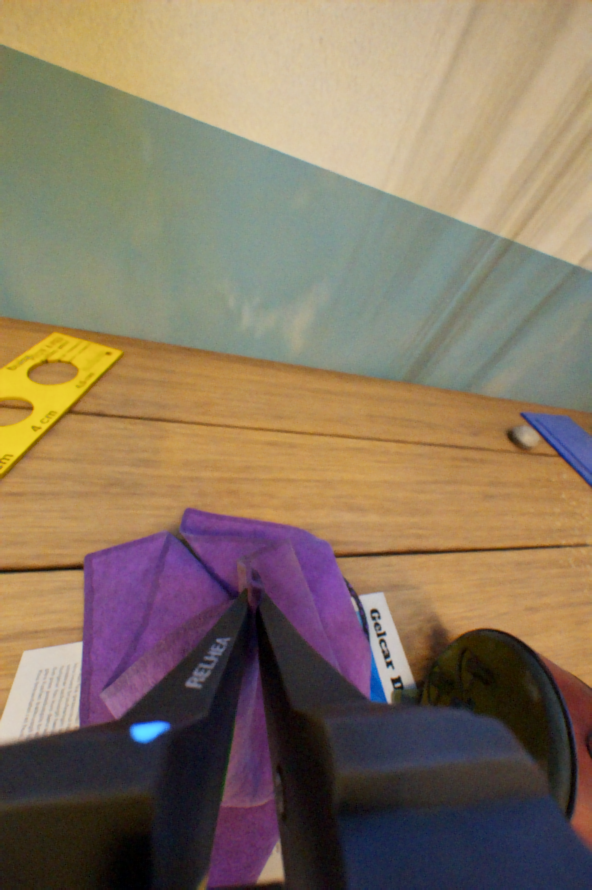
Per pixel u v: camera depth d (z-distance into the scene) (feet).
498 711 0.458
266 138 0.816
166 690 0.190
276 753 0.217
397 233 1.043
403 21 0.689
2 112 0.724
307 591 0.663
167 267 1.041
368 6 0.668
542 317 1.407
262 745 0.475
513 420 1.668
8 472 0.725
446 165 0.910
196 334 1.260
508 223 1.062
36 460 0.764
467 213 1.021
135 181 0.853
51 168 0.811
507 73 0.774
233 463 0.931
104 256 0.991
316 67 0.728
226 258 1.041
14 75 0.683
